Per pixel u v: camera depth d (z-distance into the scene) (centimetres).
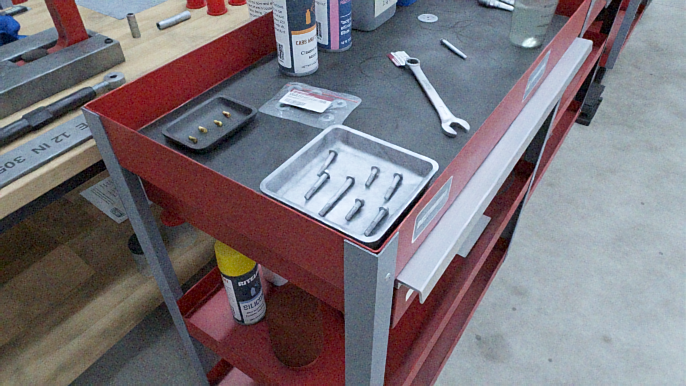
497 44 86.2
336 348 87.8
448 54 83.5
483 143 59.7
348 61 81.7
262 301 90.3
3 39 104.8
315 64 78.5
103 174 155.9
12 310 103.3
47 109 83.7
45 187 76.4
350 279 46.3
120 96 63.2
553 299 145.7
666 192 180.7
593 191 181.3
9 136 79.6
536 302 144.9
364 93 74.1
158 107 69.0
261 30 80.6
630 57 260.1
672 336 136.3
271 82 76.7
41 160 76.0
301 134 66.2
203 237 135.5
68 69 92.5
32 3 125.8
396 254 45.9
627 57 260.1
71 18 96.6
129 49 106.0
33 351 109.9
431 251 53.0
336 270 47.3
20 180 73.7
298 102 69.5
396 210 54.8
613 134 208.1
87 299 120.3
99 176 155.2
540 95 76.9
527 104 75.0
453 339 120.1
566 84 81.4
